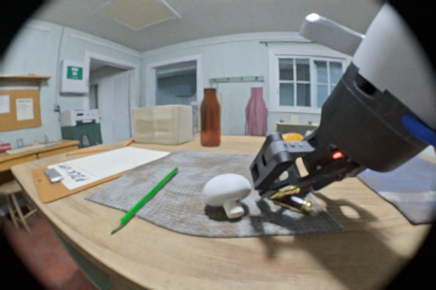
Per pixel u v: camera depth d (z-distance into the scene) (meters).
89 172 0.255
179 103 5.991
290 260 0.092
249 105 2.312
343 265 0.075
